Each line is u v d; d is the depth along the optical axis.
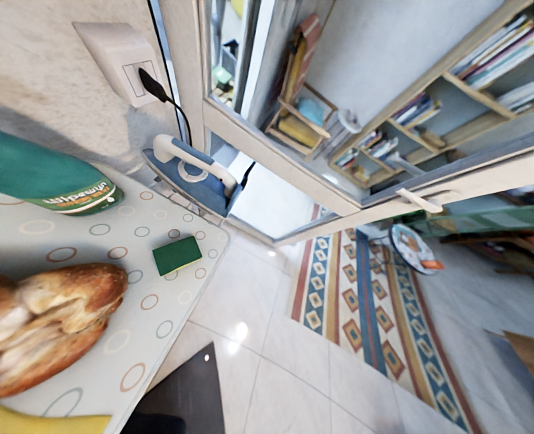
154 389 0.803
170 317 0.270
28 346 0.193
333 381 1.149
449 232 1.903
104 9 0.299
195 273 0.308
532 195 1.816
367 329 1.427
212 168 0.285
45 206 0.236
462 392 1.556
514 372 1.902
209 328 0.956
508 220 1.966
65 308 0.208
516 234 2.233
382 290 1.703
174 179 0.338
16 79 0.263
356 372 1.241
